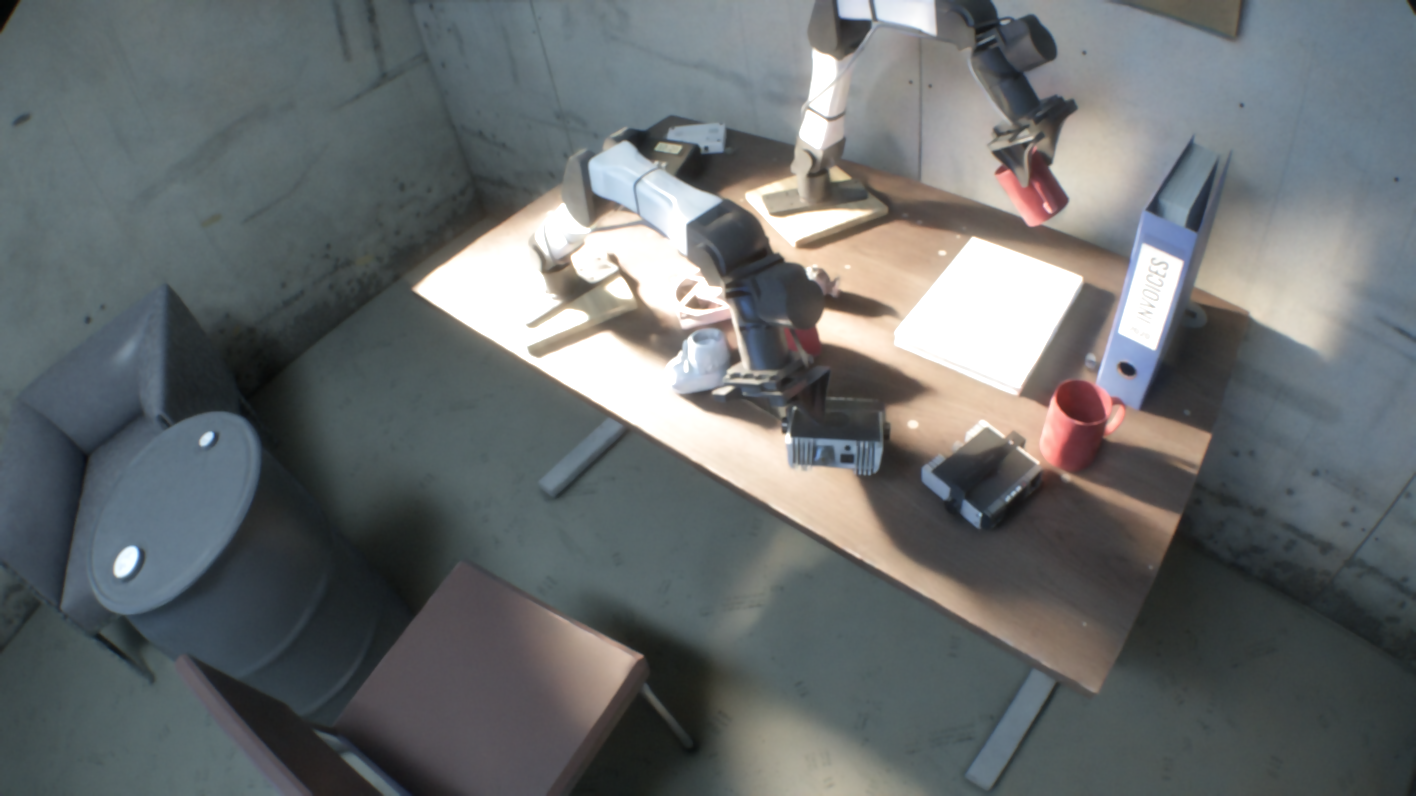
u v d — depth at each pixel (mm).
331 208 2455
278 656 1229
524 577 1827
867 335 1168
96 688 1711
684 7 1581
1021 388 1028
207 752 1563
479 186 2894
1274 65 825
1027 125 947
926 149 1436
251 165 2130
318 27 2074
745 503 1885
